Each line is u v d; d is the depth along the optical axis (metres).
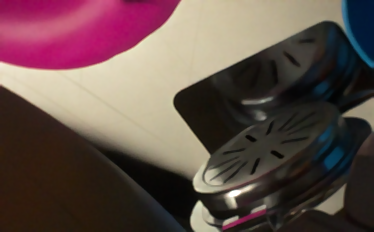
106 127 0.363
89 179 0.116
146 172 0.375
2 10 0.295
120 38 0.296
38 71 0.351
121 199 0.115
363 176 0.170
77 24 0.292
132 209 0.115
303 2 0.322
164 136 0.363
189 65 0.342
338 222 0.156
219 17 0.329
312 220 0.156
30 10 0.294
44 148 0.120
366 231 0.153
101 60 0.310
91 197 0.113
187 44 0.337
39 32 0.296
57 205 0.110
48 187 0.113
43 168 0.116
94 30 0.293
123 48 0.304
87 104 0.357
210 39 0.334
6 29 0.297
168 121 0.358
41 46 0.300
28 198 0.110
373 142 0.189
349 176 0.182
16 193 0.111
